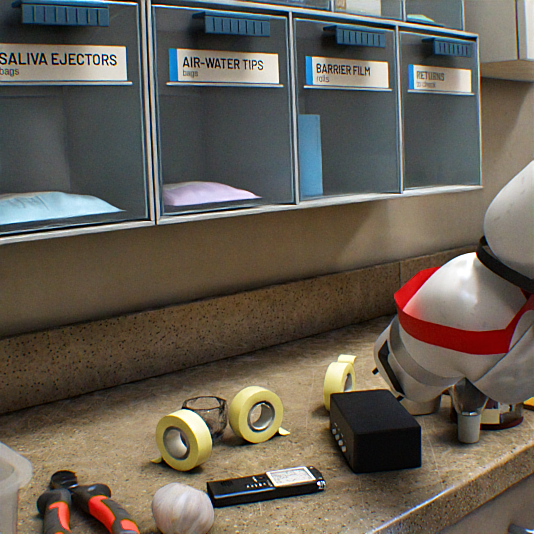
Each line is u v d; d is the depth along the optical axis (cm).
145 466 72.4
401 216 135.1
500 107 153.4
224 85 83.5
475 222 150.5
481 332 54.9
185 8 79.3
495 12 116.2
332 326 123.0
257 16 82.7
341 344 114.4
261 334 113.3
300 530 58.9
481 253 55.4
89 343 94.7
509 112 155.8
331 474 69.2
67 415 87.2
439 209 142.3
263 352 111.8
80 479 69.6
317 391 93.2
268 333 114.1
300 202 95.8
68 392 93.3
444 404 86.2
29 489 67.4
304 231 119.9
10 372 88.0
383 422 70.7
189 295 106.6
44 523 56.6
